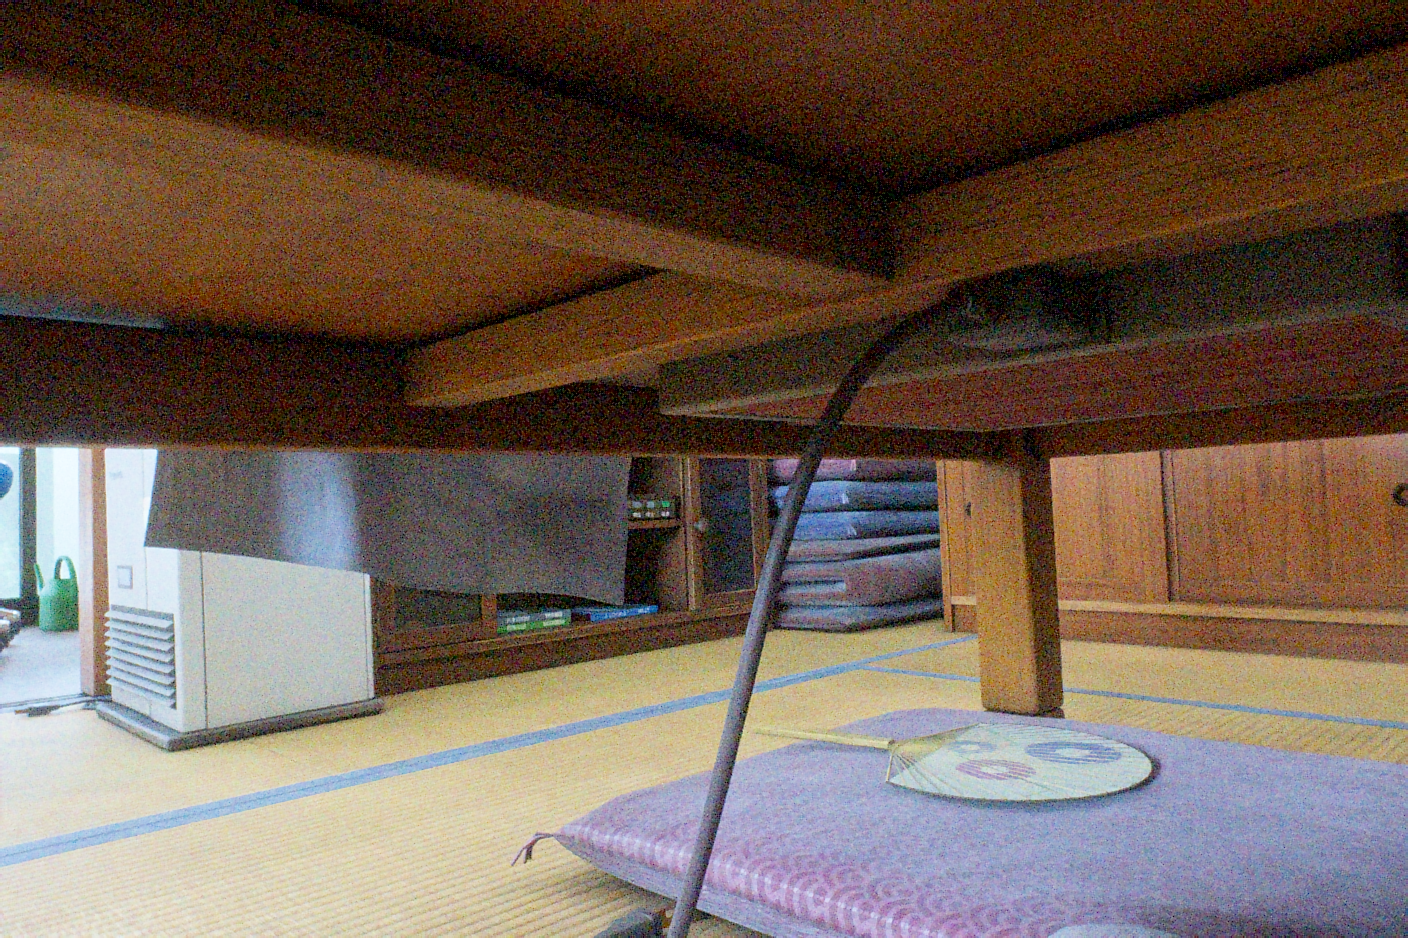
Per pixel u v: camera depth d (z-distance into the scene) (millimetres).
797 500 286
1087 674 1642
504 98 236
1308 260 287
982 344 331
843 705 1466
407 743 1327
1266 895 546
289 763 1241
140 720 1462
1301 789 746
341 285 459
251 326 543
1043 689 1106
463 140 227
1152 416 1027
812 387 424
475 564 760
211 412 535
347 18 218
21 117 182
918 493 2489
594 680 1777
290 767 1220
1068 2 223
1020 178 312
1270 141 260
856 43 239
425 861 862
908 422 619
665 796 808
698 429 791
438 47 233
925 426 645
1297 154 255
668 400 492
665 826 744
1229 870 587
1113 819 687
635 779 1102
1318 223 274
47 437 482
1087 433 1078
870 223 338
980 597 1143
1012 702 1113
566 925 715
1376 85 243
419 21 220
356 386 593
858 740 908
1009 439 1117
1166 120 279
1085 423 1080
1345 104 247
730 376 460
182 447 528
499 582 764
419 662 1754
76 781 1192
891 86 264
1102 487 1991
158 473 589
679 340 428
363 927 725
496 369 536
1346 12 233
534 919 728
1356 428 895
